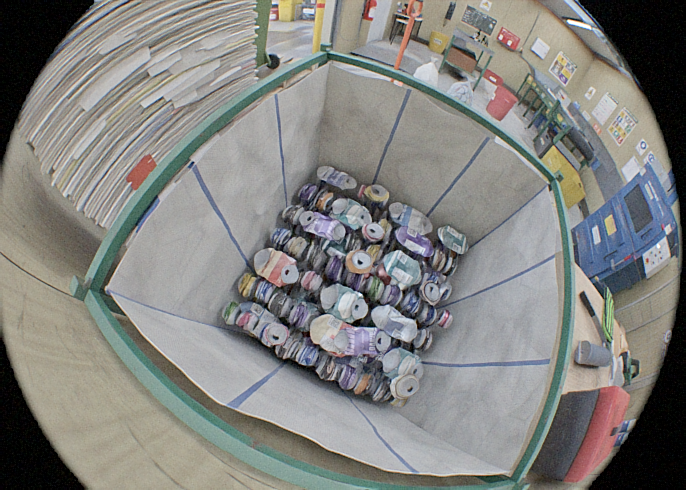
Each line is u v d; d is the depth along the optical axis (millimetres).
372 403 735
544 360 259
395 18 2751
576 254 1564
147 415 132
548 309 315
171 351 223
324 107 637
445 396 506
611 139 1162
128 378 163
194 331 405
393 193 836
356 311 646
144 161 287
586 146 1382
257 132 415
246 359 482
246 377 341
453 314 741
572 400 187
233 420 264
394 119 573
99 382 105
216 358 341
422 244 752
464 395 435
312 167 846
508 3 1353
